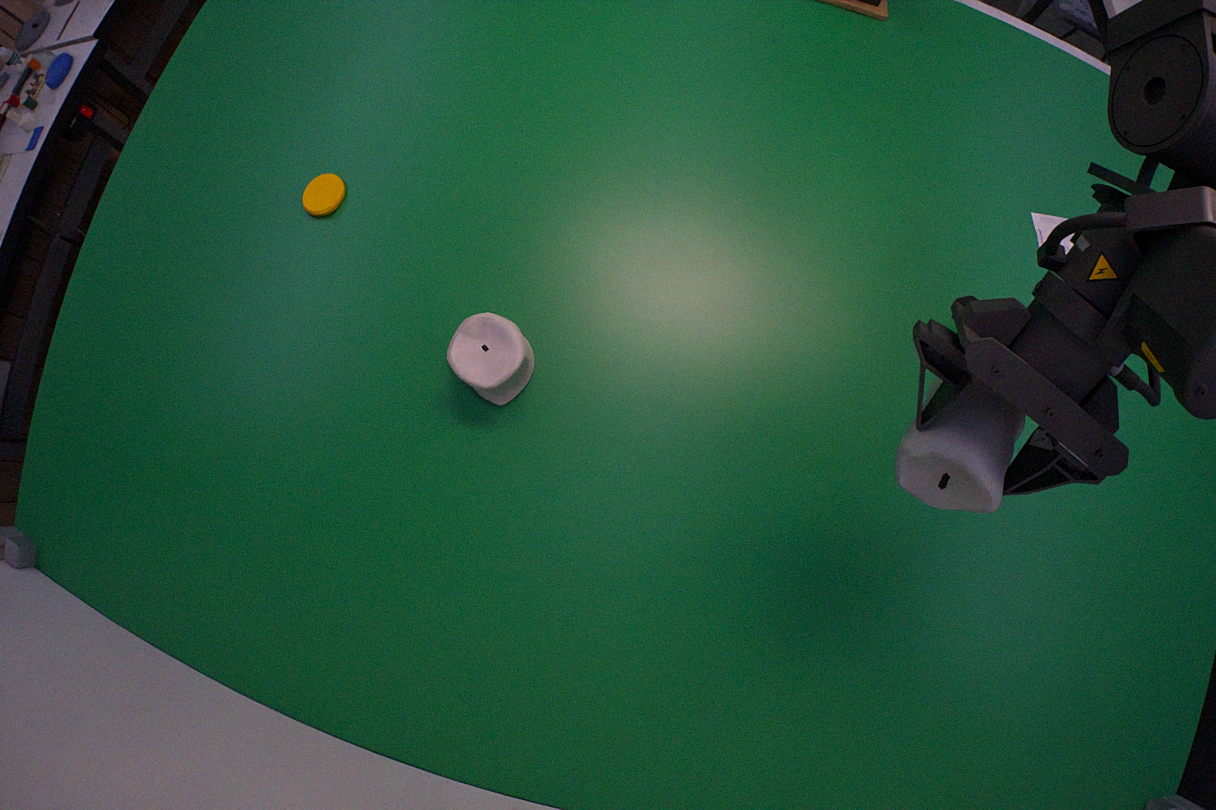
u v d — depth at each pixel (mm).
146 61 1214
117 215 592
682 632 484
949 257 527
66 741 286
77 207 1132
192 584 510
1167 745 412
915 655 466
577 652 486
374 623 497
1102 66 568
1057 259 202
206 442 533
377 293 548
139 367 553
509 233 551
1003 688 452
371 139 579
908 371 510
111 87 1292
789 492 499
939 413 260
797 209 541
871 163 547
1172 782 400
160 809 276
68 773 257
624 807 458
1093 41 1557
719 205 545
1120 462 186
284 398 536
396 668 489
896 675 464
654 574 494
